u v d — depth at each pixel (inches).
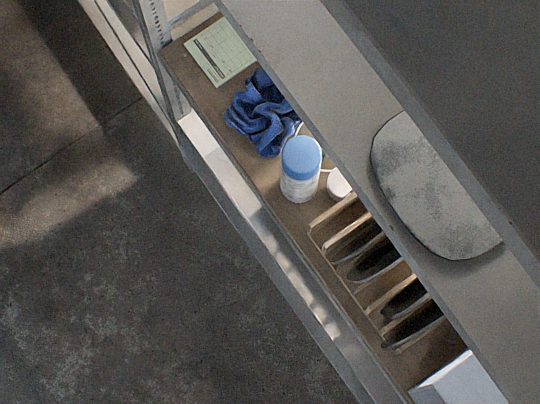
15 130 108.10
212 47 72.28
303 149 62.61
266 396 101.59
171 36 72.38
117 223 105.72
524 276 40.06
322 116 41.61
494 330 39.56
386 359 67.44
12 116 108.47
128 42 105.36
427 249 40.27
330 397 101.55
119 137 107.89
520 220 27.32
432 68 28.33
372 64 29.68
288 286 99.42
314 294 85.79
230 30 72.58
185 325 103.26
